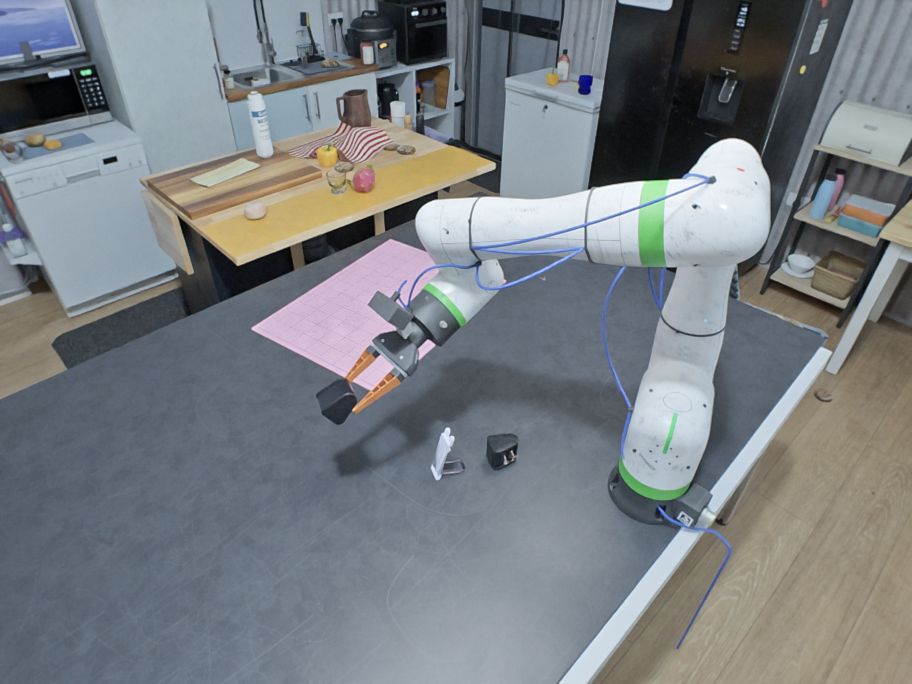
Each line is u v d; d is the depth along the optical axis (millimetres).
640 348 1525
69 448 1233
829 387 2646
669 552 1059
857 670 1669
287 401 1356
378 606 972
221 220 1944
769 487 2198
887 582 1889
